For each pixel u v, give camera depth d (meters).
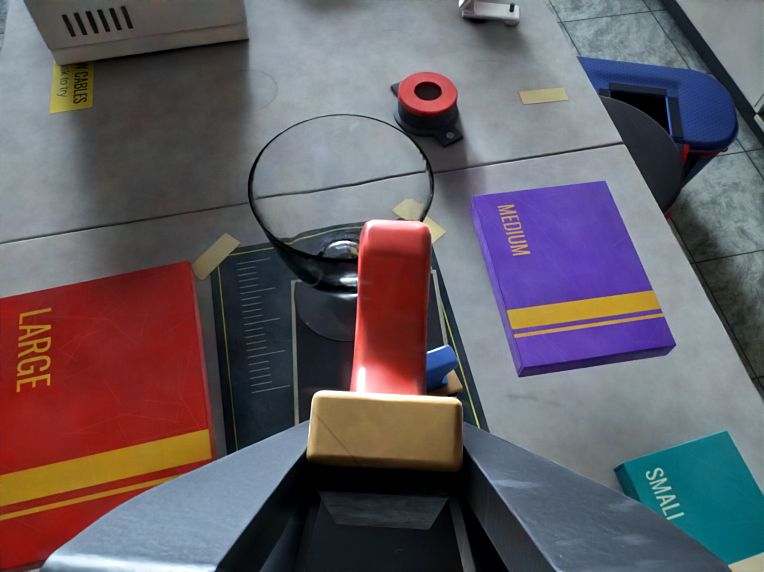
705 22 1.942
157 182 0.607
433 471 0.110
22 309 0.464
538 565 0.075
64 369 0.440
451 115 0.635
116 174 0.612
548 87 0.676
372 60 0.696
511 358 0.515
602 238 0.505
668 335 0.461
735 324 1.564
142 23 0.661
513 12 0.720
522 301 0.475
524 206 0.520
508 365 0.512
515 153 0.628
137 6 0.643
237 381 0.504
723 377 0.508
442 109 0.617
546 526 0.080
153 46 0.687
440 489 0.110
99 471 0.404
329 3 0.746
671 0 2.160
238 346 0.519
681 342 0.523
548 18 0.735
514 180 0.610
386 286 0.137
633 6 2.200
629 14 2.177
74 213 0.588
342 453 0.111
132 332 0.455
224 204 0.594
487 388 0.502
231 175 0.612
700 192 1.777
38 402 0.427
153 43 0.684
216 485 0.094
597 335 0.461
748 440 0.481
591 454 0.476
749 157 1.846
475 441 0.118
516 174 0.614
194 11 0.662
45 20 0.635
